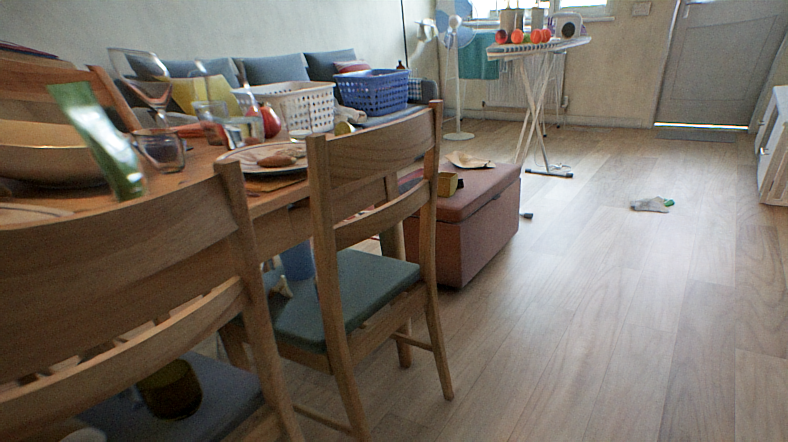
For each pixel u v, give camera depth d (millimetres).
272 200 857
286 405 839
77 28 2531
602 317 1827
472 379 1527
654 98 4598
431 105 974
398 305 1139
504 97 5171
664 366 1566
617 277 2104
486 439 1309
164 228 516
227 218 601
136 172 803
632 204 2835
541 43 2443
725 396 1439
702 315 1824
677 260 2232
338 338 932
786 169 2724
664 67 4602
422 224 1143
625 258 2266
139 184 807
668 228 2565
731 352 1623
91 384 511
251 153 1071
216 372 886
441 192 1895
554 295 1981
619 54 4551
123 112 1461
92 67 1415
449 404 1430
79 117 738
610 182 3296
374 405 1436
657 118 4897
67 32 2507
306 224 1005
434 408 1417
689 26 4428
